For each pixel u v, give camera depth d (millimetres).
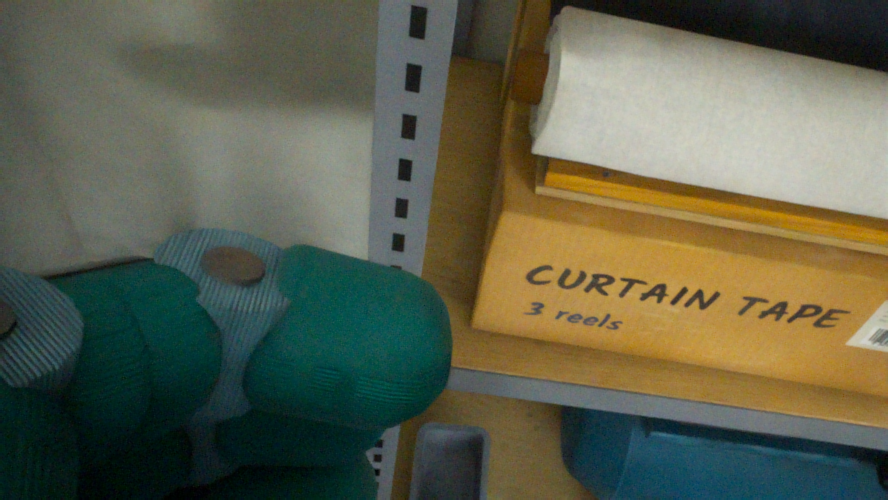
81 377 60
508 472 1309
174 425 87
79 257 1322
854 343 722
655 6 631
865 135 581
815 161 584
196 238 75
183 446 99
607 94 552
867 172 591
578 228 618
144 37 994
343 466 113
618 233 622
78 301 62
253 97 1063
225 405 74
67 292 62
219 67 1026
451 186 830
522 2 792
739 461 1101
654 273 655
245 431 102
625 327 721
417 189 525
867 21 653
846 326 702
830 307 682
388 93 462
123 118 1101
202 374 68
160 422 67
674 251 633
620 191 623
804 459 1090
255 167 1168
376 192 529
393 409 78
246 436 102
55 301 61
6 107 1047
